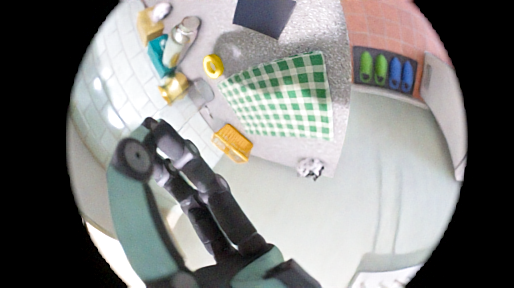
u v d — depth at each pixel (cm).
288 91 21.6
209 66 25.6
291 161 43.8
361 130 48.4
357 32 42.8
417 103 35.5
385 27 23.0
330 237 25.6
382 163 33.3
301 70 16.9
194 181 8.1
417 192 15.3
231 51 20.0
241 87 26.7
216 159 66.6
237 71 23.9
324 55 13.4
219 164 65.7
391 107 48.1
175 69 32.9
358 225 23.9
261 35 15.0
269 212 39.2
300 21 10.7
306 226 31.4
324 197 36.3
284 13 10.0
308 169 34.6
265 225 35.9
